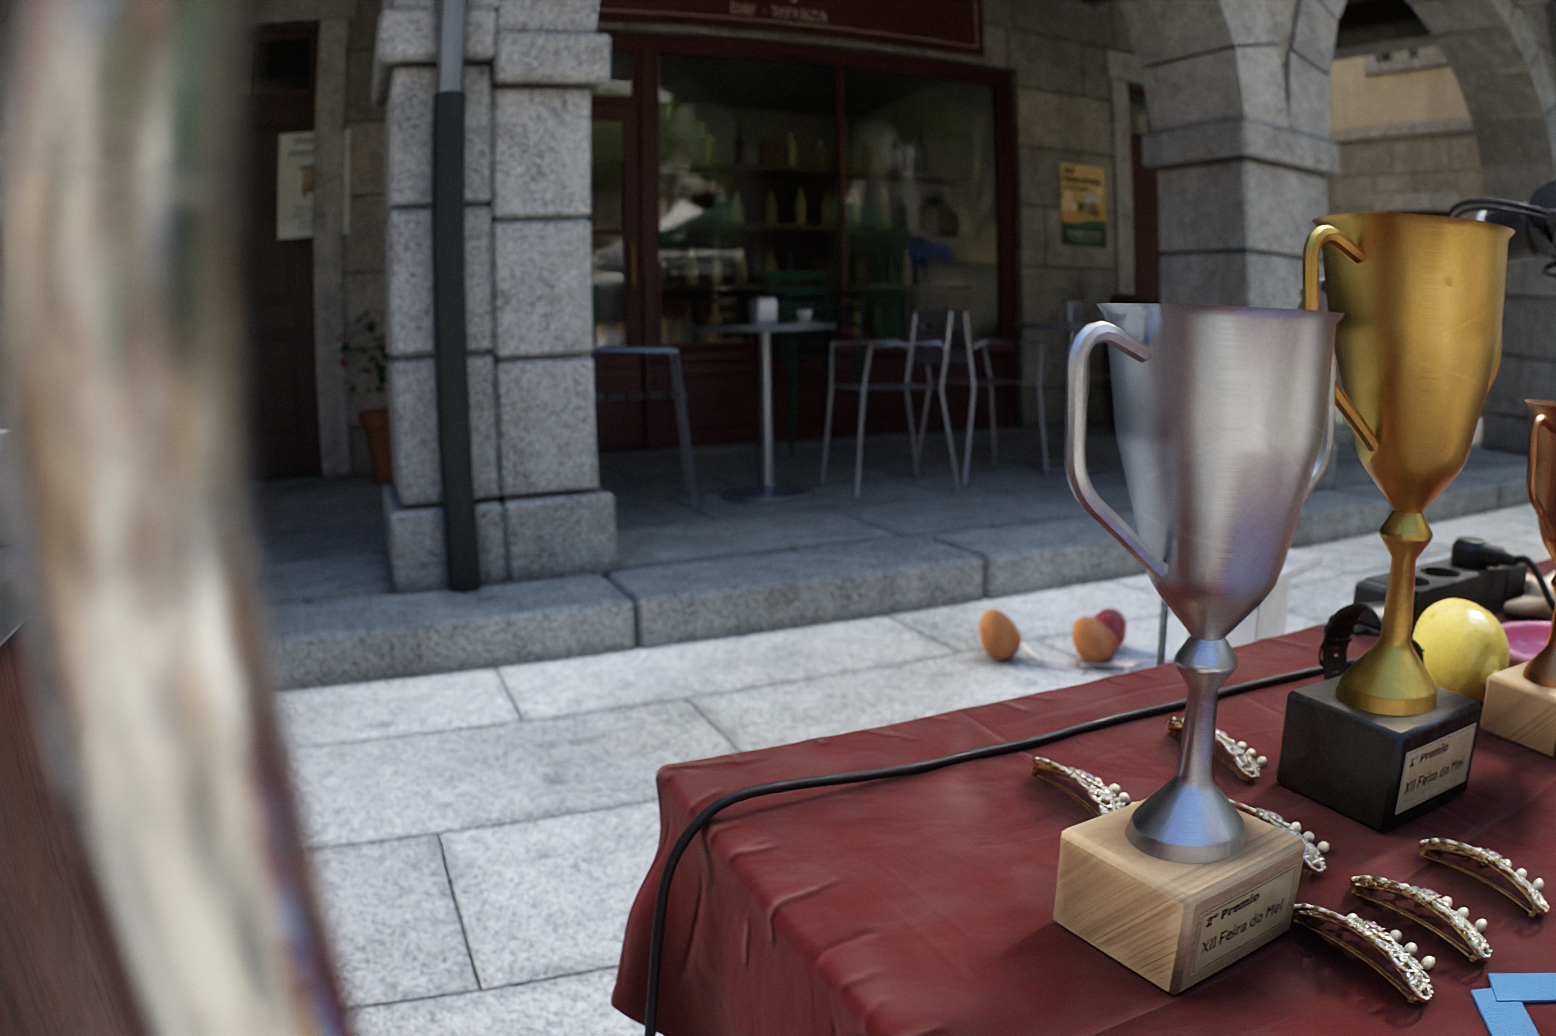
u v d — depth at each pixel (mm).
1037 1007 359
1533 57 5218
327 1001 55
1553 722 511
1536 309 5839
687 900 539
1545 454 513
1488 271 413
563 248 3086
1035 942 403
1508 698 546
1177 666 380
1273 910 375
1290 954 372
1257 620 1200
